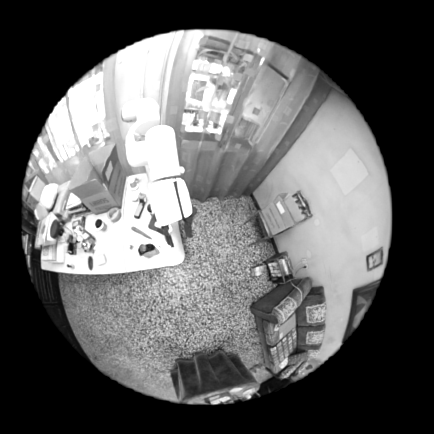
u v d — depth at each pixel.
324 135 0.496
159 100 0.458
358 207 0.329
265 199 1.750
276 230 1.136
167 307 0.971
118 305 0.782
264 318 0.794
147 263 0.550
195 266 1.289
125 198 0.689
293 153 1.024
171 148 0.208
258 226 1.797
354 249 0.364
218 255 1.420
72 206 0.387
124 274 1.005
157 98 0.450
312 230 0.981
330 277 0.630
